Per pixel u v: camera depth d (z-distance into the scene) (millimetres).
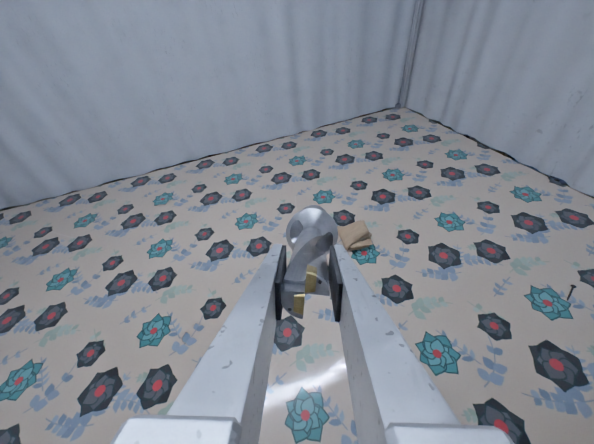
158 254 678
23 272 685
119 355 496
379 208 711
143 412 423
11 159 838
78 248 730
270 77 936
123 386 455
